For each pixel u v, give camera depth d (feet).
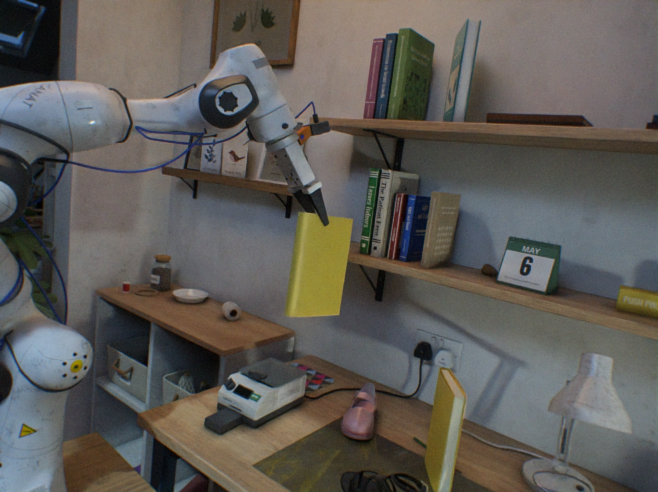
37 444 2.938
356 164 5.173
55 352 2.710
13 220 2.349
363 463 3.593
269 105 3.036
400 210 4.269
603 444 3.876
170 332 5.863
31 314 2.971
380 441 3.921
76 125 2.446
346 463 3.566
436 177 4.627
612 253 3.773
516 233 4.203
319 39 5.390
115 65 6.222
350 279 5.293
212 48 6.367
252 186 5.630
